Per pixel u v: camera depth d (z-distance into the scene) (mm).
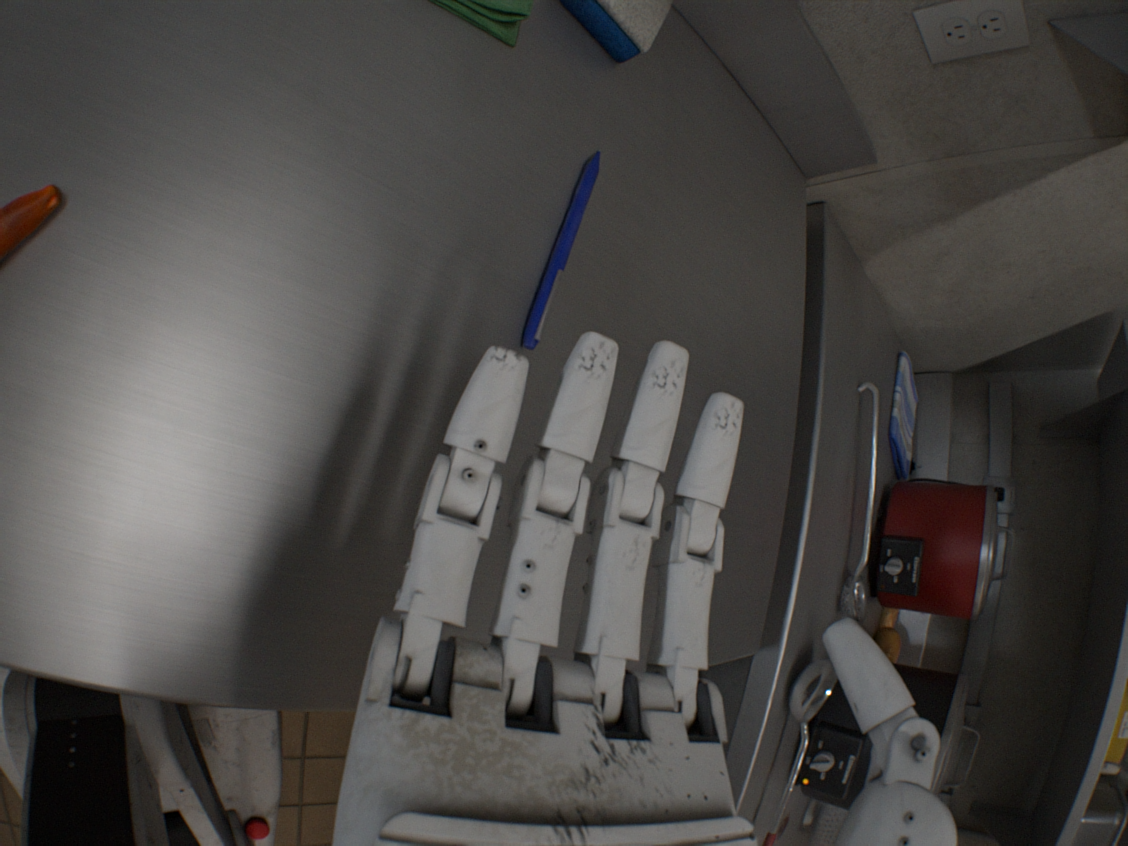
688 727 97
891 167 512
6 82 77
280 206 169
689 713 97
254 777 533
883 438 811
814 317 591
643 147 326
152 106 126
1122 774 430
